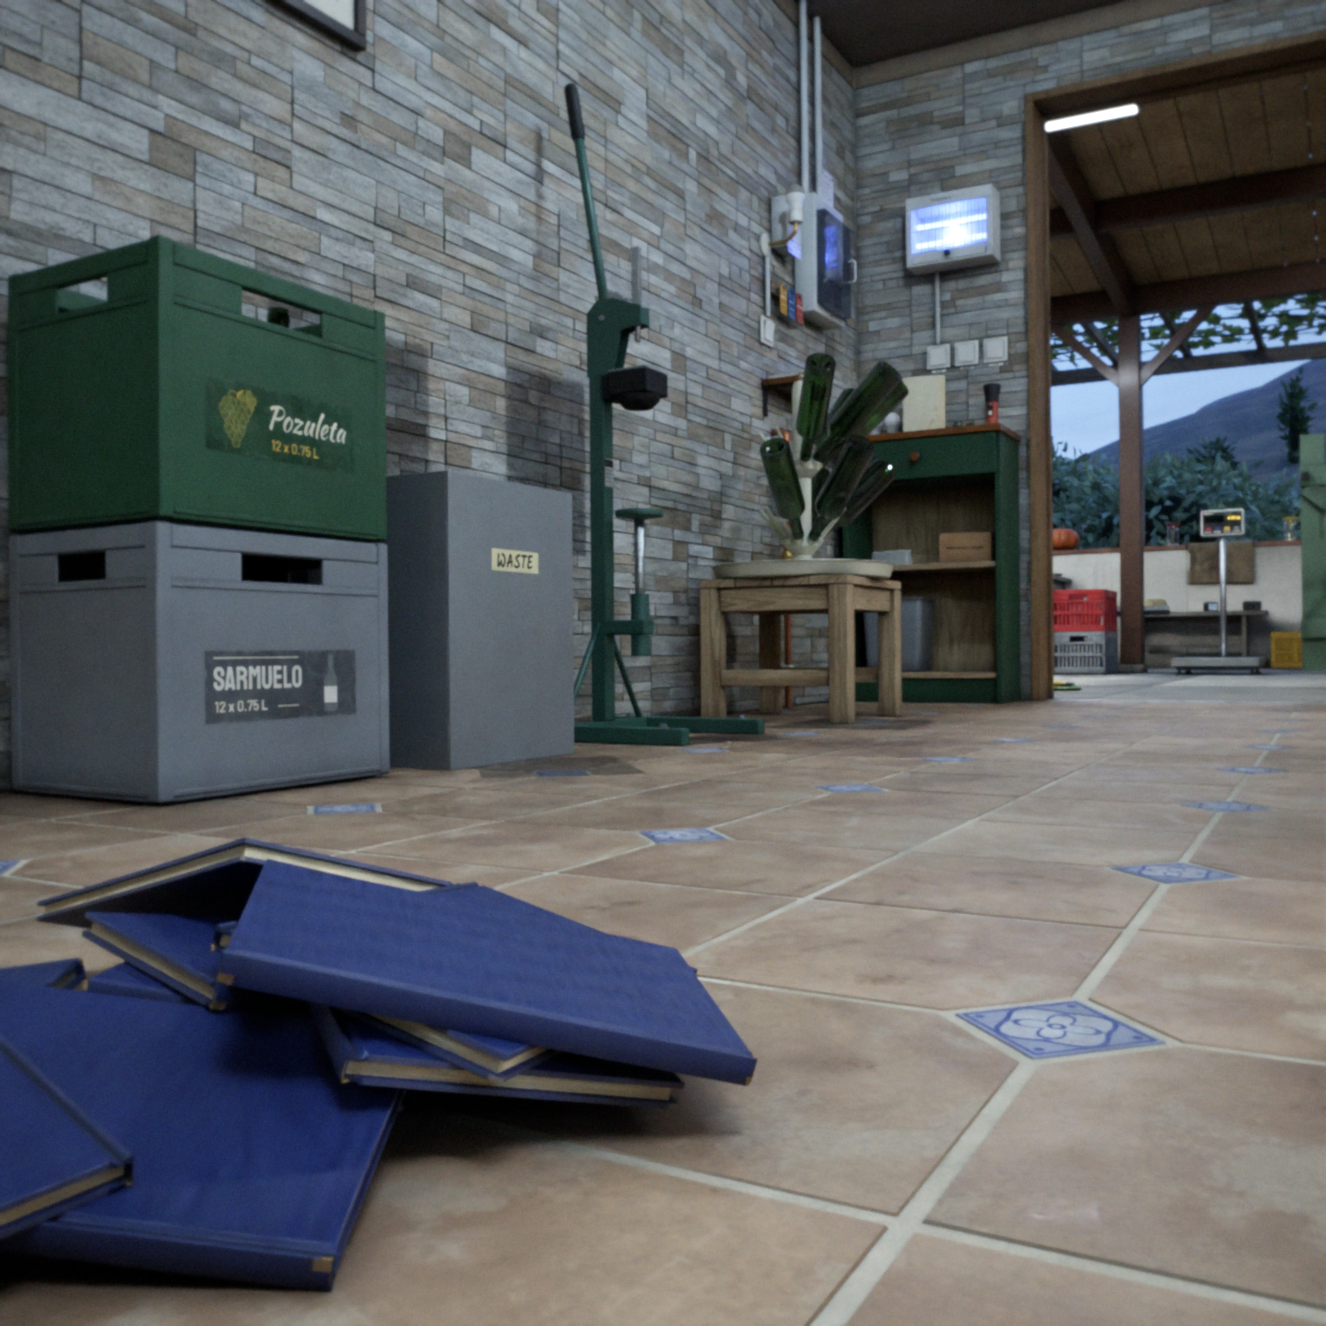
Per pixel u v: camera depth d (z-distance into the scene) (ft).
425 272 7.684
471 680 6.238
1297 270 25.357
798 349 12.880
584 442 9.264
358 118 7.157
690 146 10.781
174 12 6.013
